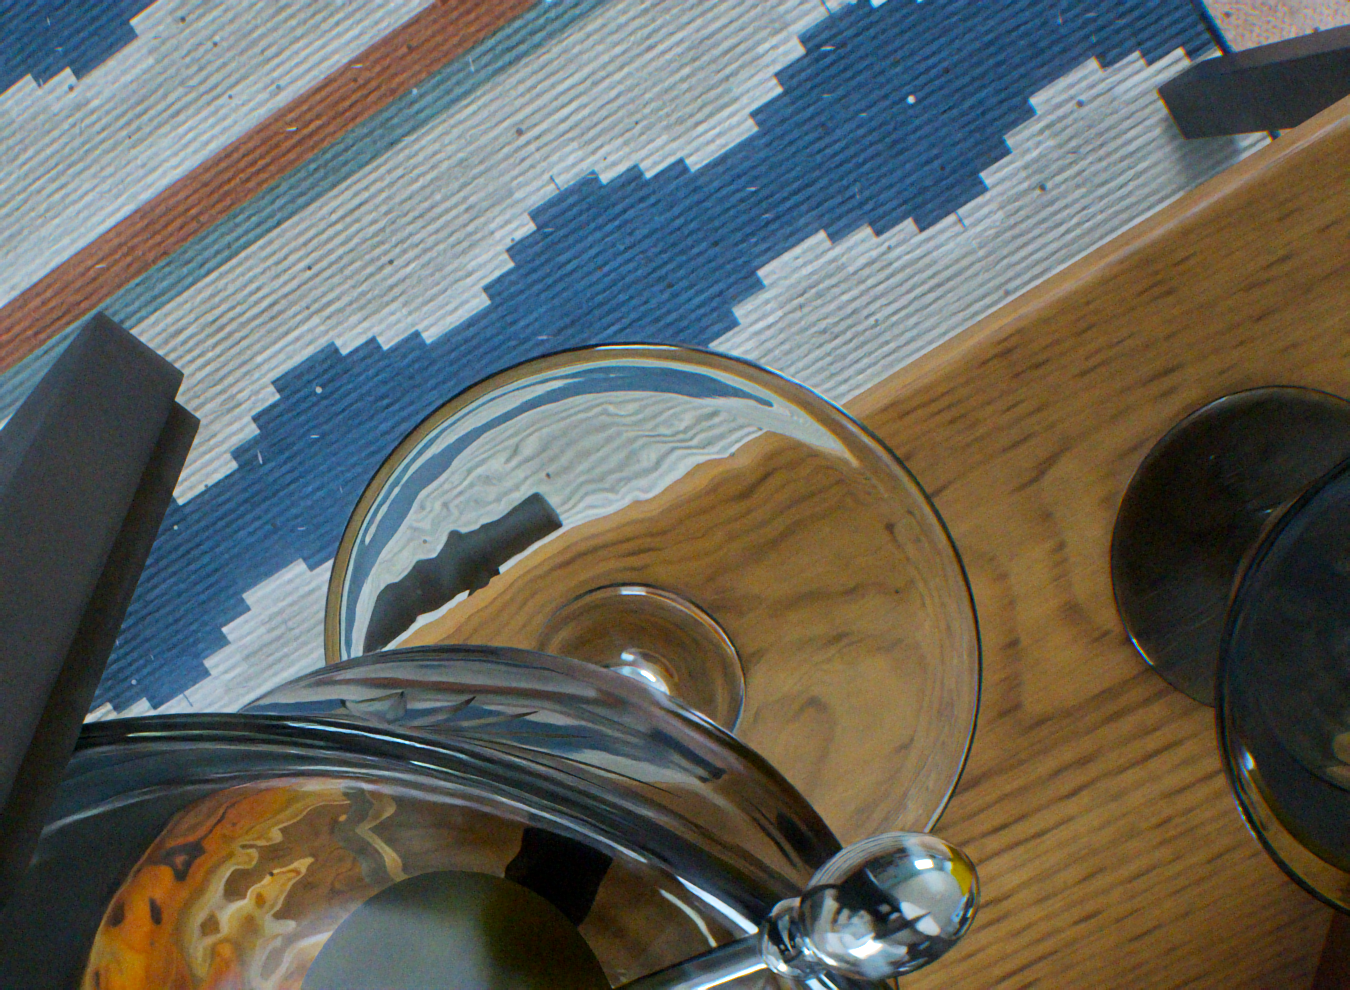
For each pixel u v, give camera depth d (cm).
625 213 110.9
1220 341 39.2
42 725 7.1
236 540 121.6
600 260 112.1
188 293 117.3
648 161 109.8
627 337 113.2
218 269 116.5
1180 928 43.3
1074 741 42.5
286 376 117.8
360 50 110.8
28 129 116.0
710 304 111.6
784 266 110.1
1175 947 43.5
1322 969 42.5
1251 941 43.1
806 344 111.3
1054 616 41.7
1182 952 43.5
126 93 114.2
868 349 110.7
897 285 109.2
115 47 113.4
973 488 41.2
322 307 116.1
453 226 113.1
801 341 111.3
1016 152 105.5
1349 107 37.4
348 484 119.2
